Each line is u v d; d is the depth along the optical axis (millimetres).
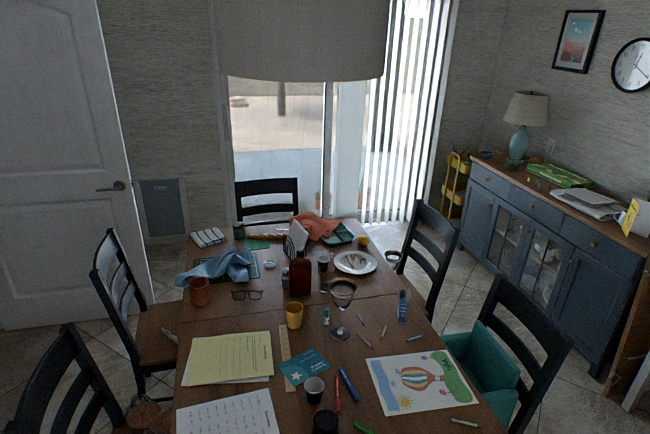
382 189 3731
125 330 1686
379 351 1452
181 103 3078
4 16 1861
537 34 3076
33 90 2015
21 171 2167
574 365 2423
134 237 2472
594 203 2302
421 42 3277
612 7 2485
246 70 1058
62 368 1235
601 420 2092
